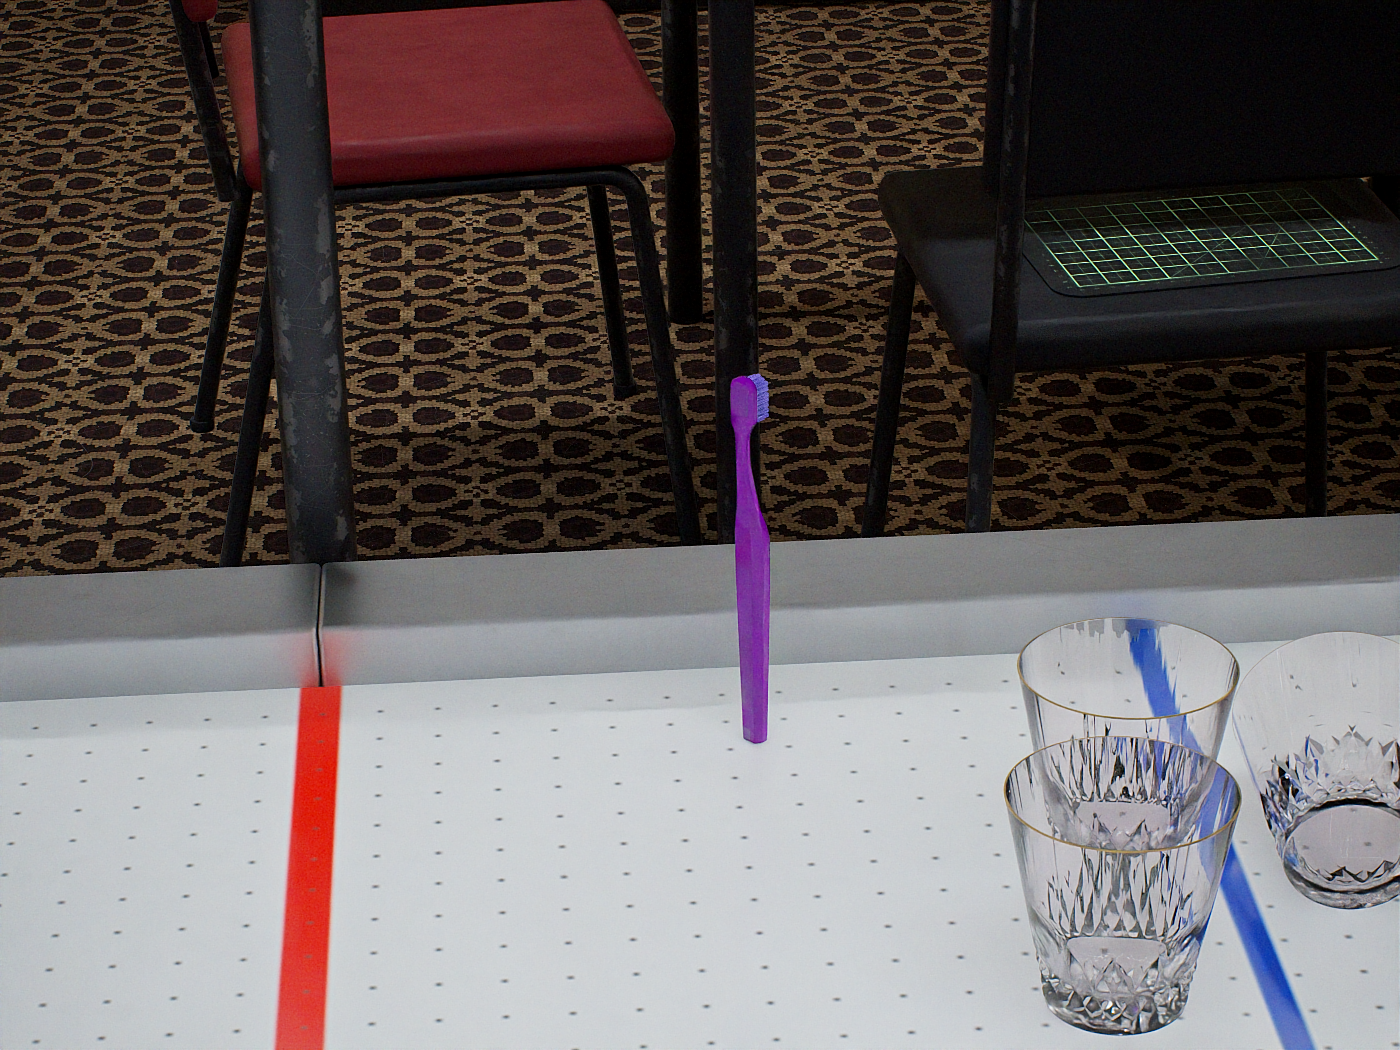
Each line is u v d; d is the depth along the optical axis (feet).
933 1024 4.430
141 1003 4.509
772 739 5.110
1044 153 8.882
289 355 5.332
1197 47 8.776
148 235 14.262
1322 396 10.814
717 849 4.830
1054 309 9.354
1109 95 8.816
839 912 4.676
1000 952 4.579
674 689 5.255
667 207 13.126
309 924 4.674
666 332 11.111
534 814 4.926
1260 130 8.931
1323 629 5.357
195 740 5.140
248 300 13.594
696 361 12.956
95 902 4.735
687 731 5.136
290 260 5.261
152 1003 4.508
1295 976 4.514
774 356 12.985
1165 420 12.388
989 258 9.703
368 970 4.569
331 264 5.291
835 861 4.795
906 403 12.568
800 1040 4.404
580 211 14.420
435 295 13.604
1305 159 8.996
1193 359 9.366
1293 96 8.890
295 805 4.962
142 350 13.155
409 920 4.678
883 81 15.875
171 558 11.528
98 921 4.691
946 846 4.826
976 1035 4.406
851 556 5.429
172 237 14.236
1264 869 4.755
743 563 4.978
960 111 15.476
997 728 5.127
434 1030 4.440
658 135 10.831
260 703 5.240
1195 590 5.316
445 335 13.232
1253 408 12.469
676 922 4.661
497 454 12.233
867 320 13.287
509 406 12.611
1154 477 11.956
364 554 11.528
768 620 5.015
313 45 5.143
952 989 4.502
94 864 4.825
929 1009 4.461
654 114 10.872
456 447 12.293
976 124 15.313
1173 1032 4.404
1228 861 4.776
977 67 16.032
